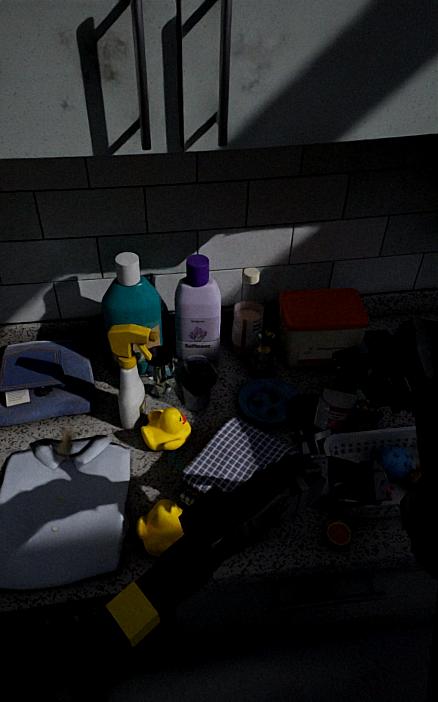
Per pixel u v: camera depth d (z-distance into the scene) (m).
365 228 1.265
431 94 0.793
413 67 0.767
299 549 0.983
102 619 0.607
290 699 0.976
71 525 0.998
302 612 1.112
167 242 1.217
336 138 0.811
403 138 1.146
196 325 1.233
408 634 1.051
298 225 1.236
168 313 1.331
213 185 1.149
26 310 1.280
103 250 1.209
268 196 1.181
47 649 0.590
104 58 0.708
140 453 1.120
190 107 0.756
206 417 1.186
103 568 0.937
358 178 1.186
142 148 0.738
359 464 0.729
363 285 1.367
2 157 0.766
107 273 1.246
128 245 1.209
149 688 0.984
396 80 0.774
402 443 1.110
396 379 1.034
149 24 0.692
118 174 1.108
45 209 1.134
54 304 1.280
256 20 0.705
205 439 1.146
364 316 1.225
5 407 1.160
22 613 0.922
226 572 0.953
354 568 0.985
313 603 1.001
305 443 0.752
